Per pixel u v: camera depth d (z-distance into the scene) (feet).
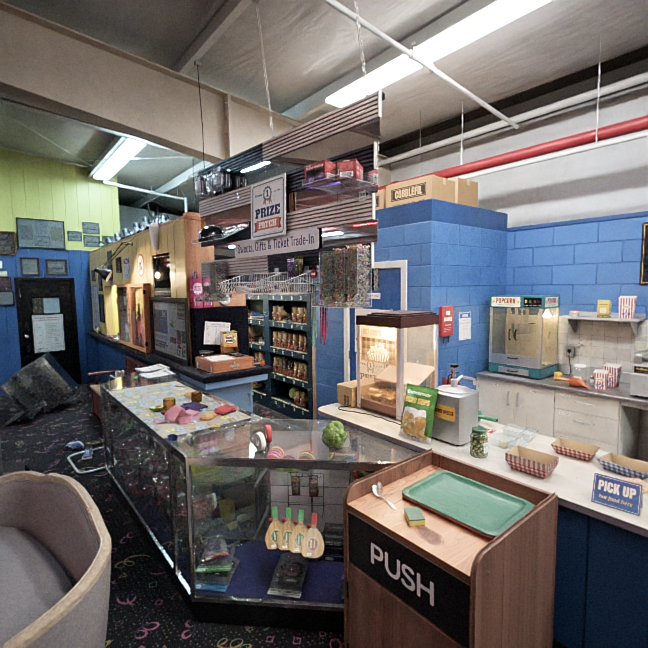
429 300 12.650
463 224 13.476
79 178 25.768
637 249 12.297
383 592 4.793
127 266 19.297
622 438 11.492
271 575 7.872
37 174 24.406
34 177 24.323
